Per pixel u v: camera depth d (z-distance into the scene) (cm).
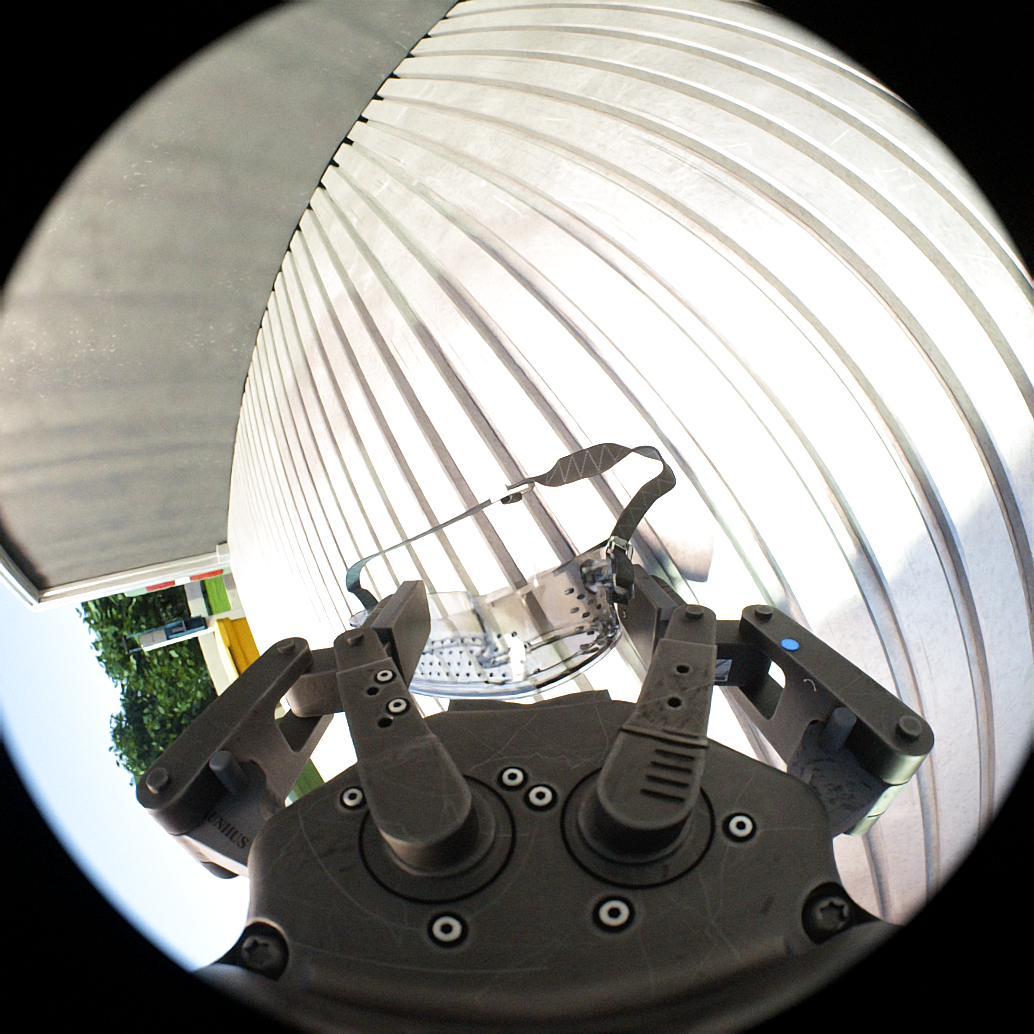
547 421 14.6
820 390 8.3
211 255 25.7
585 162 11.9
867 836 7.4
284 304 32.5
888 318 6.2
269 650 7.2
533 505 16.2
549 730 5.1
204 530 67.5
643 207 10.2
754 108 6.0
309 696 7.2
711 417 10.7
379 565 24.3
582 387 13.4
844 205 5.8
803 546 9.4
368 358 21.9
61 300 12.9
